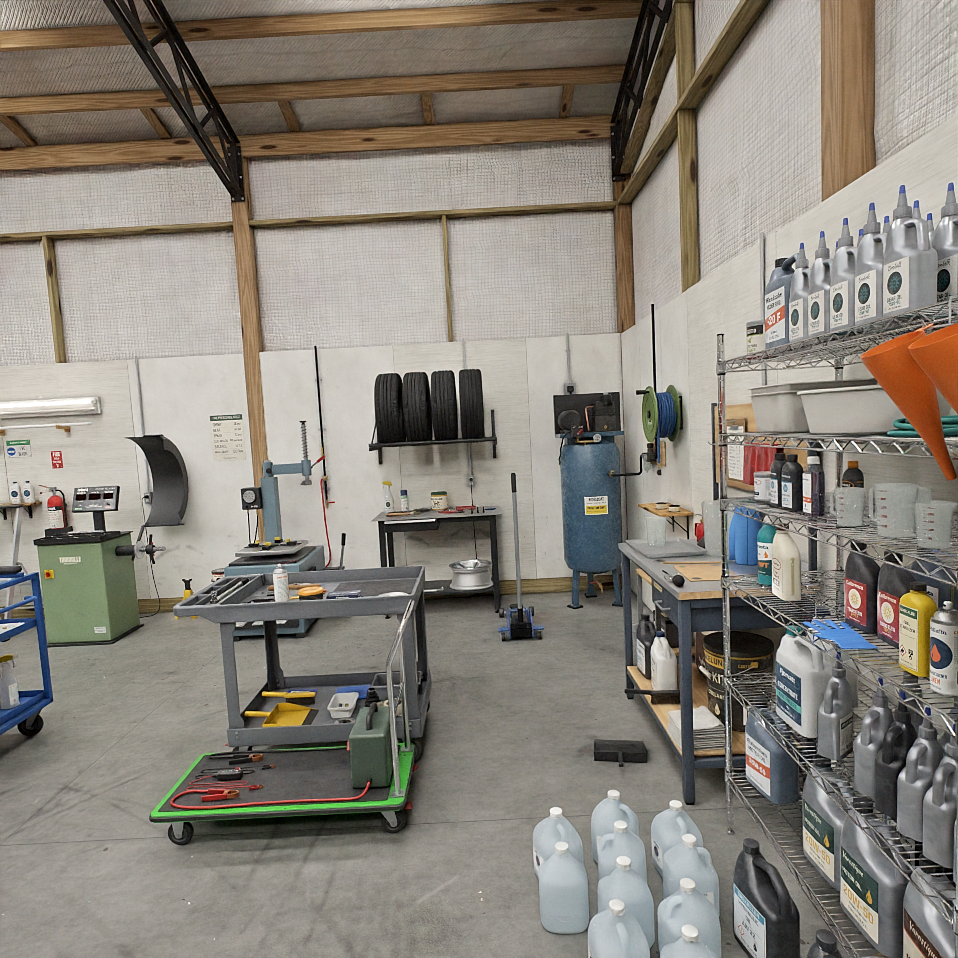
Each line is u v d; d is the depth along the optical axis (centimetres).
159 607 607.0
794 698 196.6
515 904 216.8
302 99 531.0
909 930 148.3
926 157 189.7
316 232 596.9
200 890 231.7
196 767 285.3
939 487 191.5
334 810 249.6
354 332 604.7
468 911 214.8
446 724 351.6
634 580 590.7
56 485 604.2
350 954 199.6
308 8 464.8
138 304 601.3
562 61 523.6
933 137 186.4
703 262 410.8
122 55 496.3
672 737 281.9
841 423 169.2
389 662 250.5
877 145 232.9
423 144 578.2
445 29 488.3
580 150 591.1
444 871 234.9
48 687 366.3
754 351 219.4
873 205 151.0
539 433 601.1
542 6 467.8
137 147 577.8
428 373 596.0
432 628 522.8
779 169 303.5
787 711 201.4
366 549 610.2
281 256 598.7
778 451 275.1
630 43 508.5
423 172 592.6
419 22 466.7
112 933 213.4
